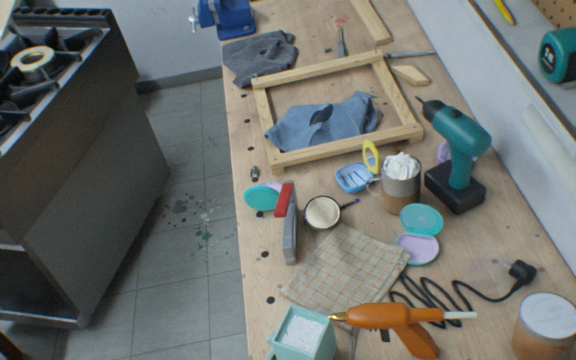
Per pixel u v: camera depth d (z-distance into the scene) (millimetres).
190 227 2577
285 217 1217
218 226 2554
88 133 2086
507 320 1044
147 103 3317
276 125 1495
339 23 1847
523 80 848
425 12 1697
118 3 3020
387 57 1662
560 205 1086
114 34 2198
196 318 2233
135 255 2514
